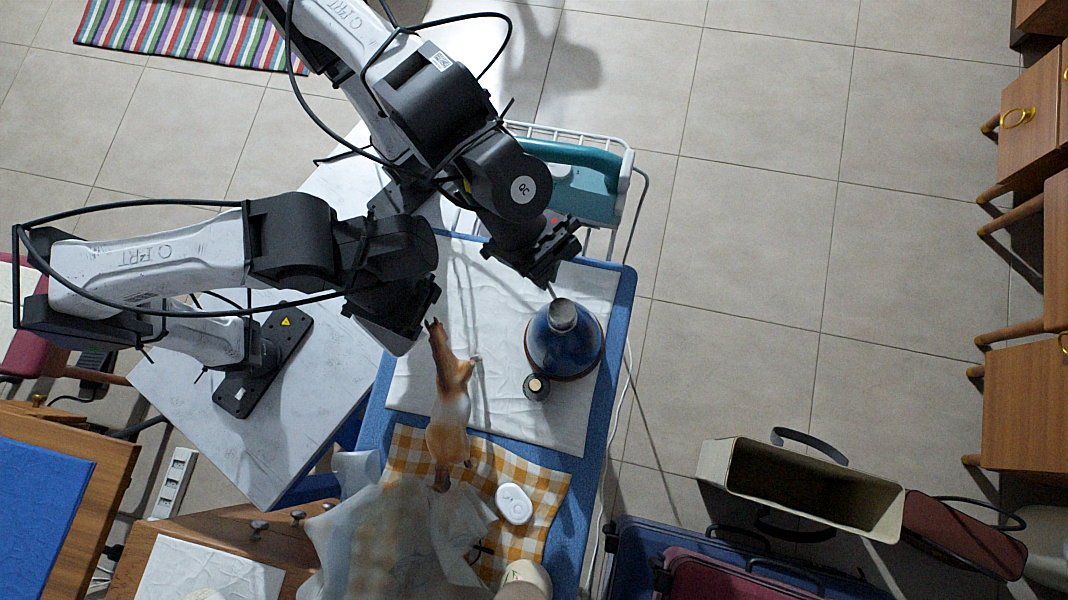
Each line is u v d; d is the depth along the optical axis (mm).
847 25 1888
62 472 961
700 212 1774
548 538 779
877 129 1790
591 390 821
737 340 1667
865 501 1331
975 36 1838
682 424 1623
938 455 1546
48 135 2059
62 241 507
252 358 815
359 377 930
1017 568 1288
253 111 2009
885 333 1636
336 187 1019
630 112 1880
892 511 1228
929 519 1322
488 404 829
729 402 1627
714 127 1840
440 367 705
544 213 591
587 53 1949
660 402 1643
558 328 675
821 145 1793
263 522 1047
